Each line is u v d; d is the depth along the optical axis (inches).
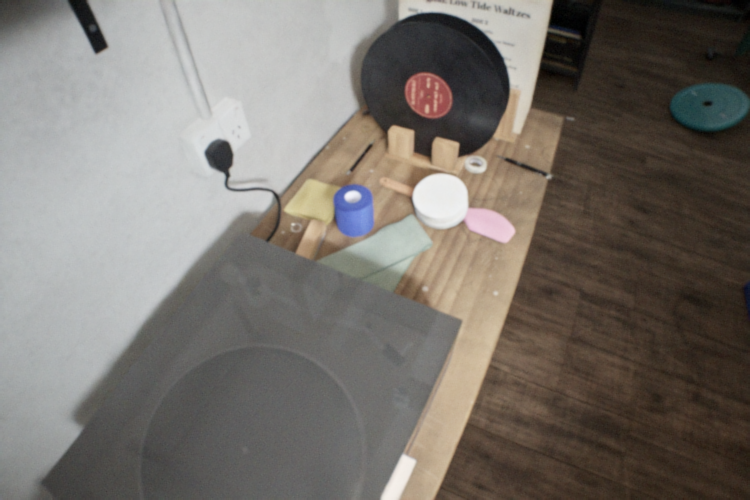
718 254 64.33
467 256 29.02
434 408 22.45
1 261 15.81
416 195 30.73
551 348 56.43
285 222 32.06
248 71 26.82
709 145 84.09
